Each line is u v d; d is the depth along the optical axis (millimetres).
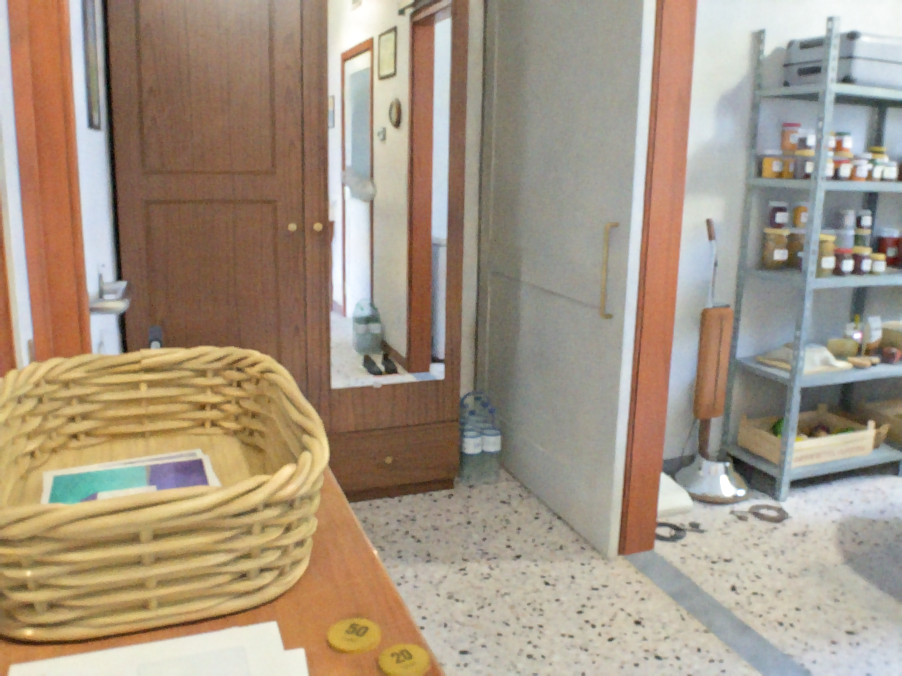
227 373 568
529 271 3066
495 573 2540
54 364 527
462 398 3260
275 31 2527
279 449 473
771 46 3115
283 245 2684
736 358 3337
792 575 2545
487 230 3432
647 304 2481
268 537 351
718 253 3229
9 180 1162
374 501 3058
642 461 2607
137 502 321
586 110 2602
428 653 335
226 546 344
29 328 1298
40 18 1235
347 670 322
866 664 2074
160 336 1726
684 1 2304
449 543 2735
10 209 1160
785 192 3296
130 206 2477
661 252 2459
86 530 312
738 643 2172
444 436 3070
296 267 2717
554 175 2840
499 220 3320
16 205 1236
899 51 2870
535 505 3054
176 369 568
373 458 2977
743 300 3332
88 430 541
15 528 304
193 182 2533
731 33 3032
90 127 1710
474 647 2145
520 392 3222
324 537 437
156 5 2381
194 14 2427
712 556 2670
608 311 2538
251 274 2665
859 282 3025
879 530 2868
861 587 2469
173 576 340
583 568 2581
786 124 3109
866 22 3274
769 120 3187
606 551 2631
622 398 2512
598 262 2590
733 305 3317
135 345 2572
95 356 545
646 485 2636
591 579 2513
